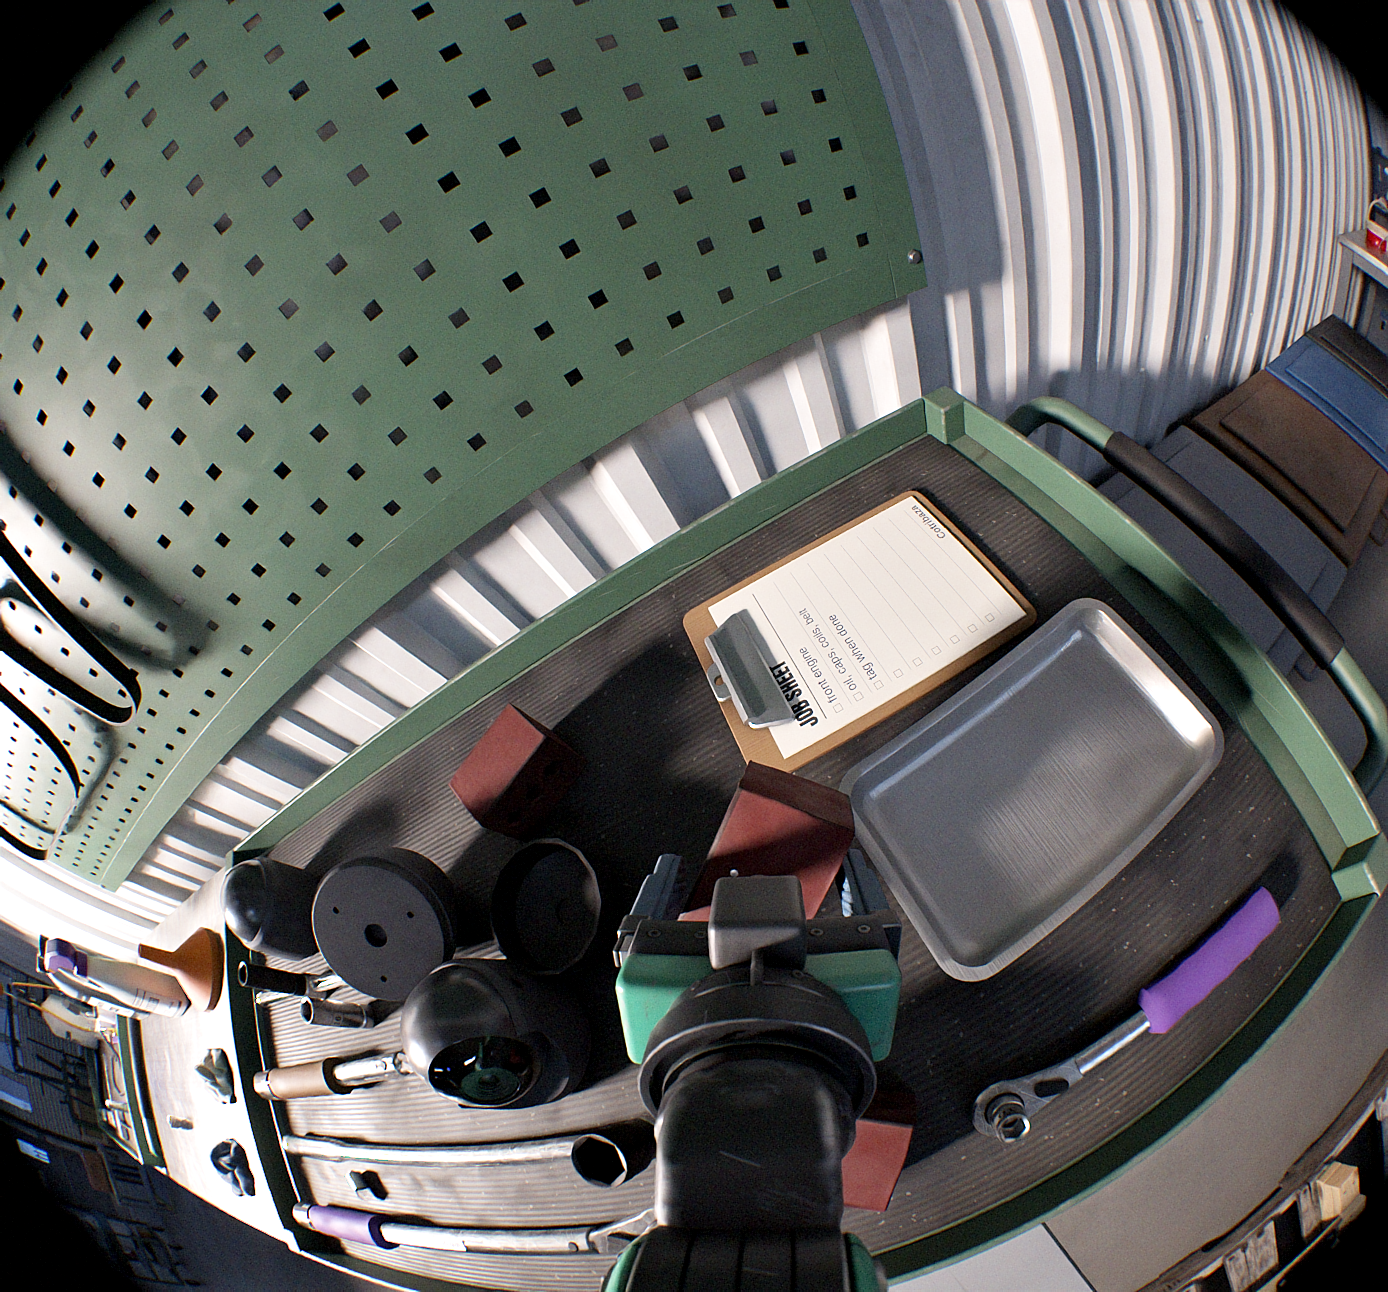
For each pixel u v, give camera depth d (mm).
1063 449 581
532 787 348
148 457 190
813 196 260
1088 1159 129
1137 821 208
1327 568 390
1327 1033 337
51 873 340
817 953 134
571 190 216
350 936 246
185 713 323
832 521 402
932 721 266
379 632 400
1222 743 191
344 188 158
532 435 323
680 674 378
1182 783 198
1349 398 433
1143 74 181
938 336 421
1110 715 244
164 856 468
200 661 304
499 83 150
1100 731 243
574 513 427
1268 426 512
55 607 174
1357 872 112
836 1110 74
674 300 291
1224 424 556
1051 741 252
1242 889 168
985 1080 183
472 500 337
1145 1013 157
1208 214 341
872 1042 118
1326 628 184
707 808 319
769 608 373
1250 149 228
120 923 502
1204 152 257
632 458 390
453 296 236
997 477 369
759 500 408
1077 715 253
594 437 342
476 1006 213
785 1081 82
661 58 165
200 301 153
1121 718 240
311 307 198
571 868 314
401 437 318
